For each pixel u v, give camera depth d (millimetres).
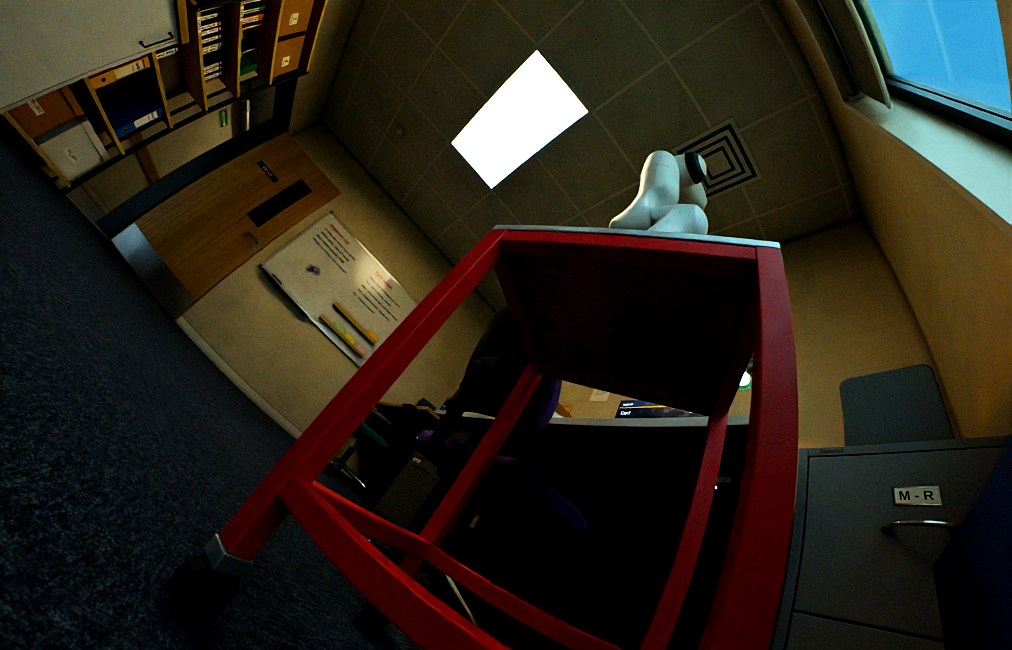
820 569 362
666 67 1560
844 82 840
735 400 1382
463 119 2527
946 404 615
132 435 382
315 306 2945
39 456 172
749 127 1529
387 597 185
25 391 206
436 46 2136
